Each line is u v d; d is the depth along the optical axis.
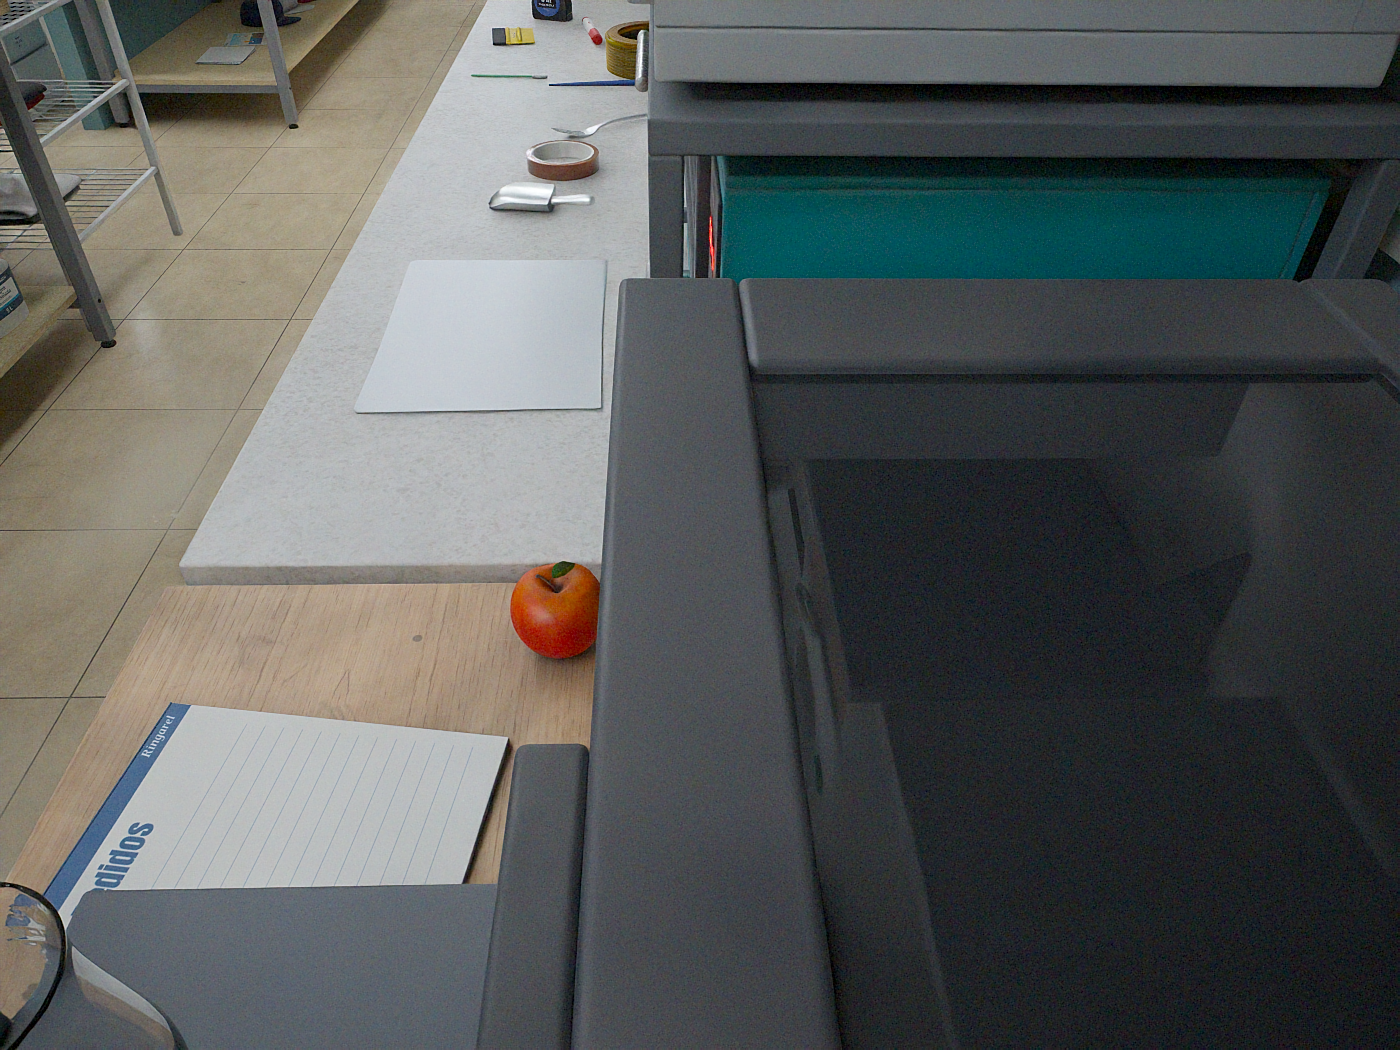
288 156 3.711
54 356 2.588
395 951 0.390
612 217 1.198
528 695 0.627
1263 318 0.399
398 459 0.816
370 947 0.392
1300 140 0.548
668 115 0.535
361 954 0.389
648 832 0.215
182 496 2.151
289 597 0.691
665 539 0.289
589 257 1.113
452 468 0.808
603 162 1.337
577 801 0.225
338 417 0.862
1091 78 0.543
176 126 3.942
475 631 0.669
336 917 0.401
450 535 0.744
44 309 2.449
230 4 4.722
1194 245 0.613
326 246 3.121
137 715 0.610
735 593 0.272
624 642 0.257
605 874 0.207
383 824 0.548
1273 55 0.538
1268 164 0.606
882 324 0.390
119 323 2.726
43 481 2.184
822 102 0.557
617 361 0.367
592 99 1.543
